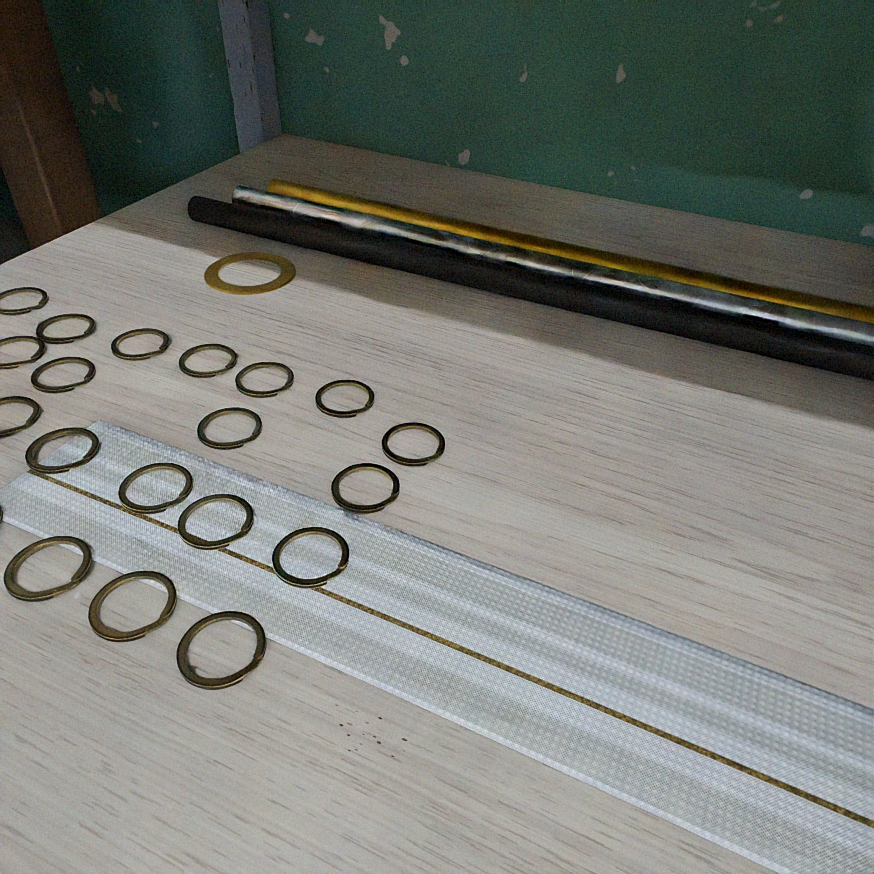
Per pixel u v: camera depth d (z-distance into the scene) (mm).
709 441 372
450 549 307
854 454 368
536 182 661
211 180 624
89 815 222
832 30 511
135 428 364
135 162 855
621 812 228
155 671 260
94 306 454
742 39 535
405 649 269
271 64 685
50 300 458
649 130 596
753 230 580
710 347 442
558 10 575
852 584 302
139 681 257
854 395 408
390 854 216
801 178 570
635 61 572
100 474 336
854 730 251
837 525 328
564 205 609
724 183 595
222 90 748
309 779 232
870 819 229
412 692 256
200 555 300
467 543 312
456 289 489
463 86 640
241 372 400
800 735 249
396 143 698
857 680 267
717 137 578
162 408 377
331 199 562
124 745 239
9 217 1011
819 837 224
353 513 322
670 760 240
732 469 355
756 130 564
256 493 330
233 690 255
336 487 332
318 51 679
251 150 685
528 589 292
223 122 770
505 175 670
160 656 265
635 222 586
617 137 610
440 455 354
